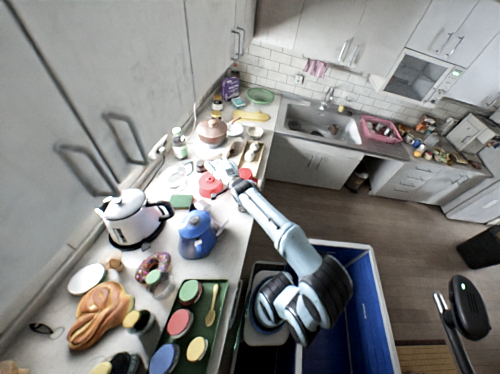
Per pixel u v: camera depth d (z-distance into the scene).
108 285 0.623
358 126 1.948
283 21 1.249
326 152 1.733
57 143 0.243
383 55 1.406
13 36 0.185
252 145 1.260
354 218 2.034
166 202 0.728
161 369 0.508
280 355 0.974
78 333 0.539
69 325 0.567
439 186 2.138
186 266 0.744
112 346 0.562
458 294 0.575
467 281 0.602
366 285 1.127
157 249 0.757
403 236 2.043
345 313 1.255
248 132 1.375
